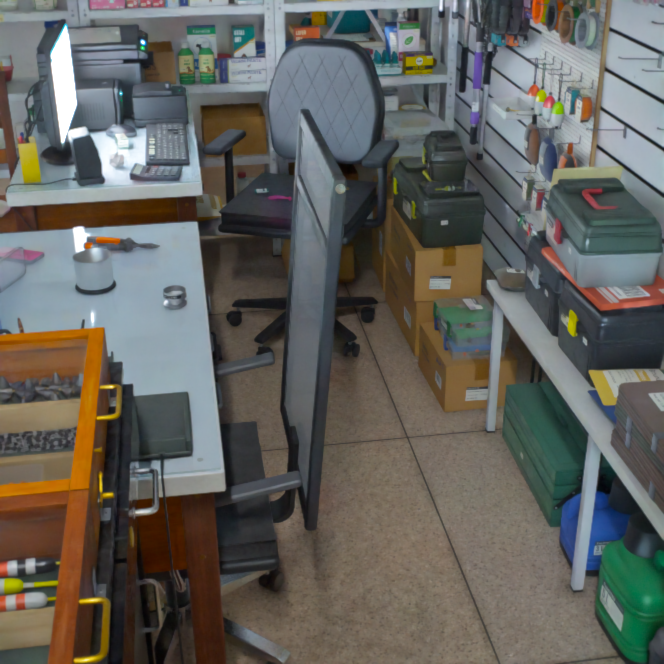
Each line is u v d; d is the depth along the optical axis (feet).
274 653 7.483
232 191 12.315
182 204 10.606
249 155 14.360
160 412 6.238
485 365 10.906
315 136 6.443
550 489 9.204
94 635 3.542
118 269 8.353
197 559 6.298
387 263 13.313
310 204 6.619
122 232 9.092
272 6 13.441
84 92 11.702
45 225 10.583
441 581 8.647
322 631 8.131
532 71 11.390
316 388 6.275
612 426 7.666
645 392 7.177
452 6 13.800
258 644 7.534
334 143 12.458
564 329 8.611
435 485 9.880
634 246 7.970
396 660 7.846
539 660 7.835
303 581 8.661
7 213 12.446
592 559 8.583
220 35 18.199
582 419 7.834
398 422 10.904
